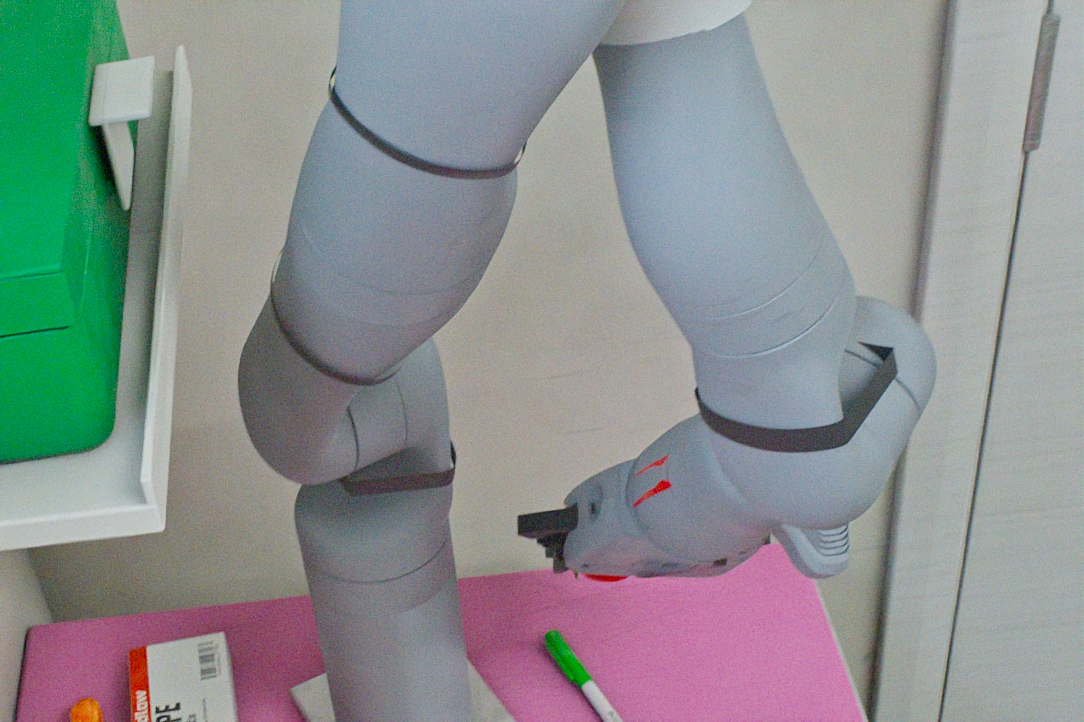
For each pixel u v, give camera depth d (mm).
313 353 785
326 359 781
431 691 1033
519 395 1173
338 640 1014
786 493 708
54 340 600
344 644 1012
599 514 922
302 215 703
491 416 1186
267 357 846
